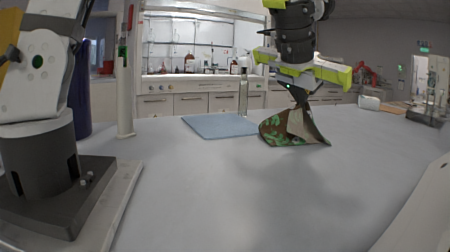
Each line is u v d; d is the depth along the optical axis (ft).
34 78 0.445
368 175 0.923
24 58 0.413
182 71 10.366
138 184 0.817
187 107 7.975
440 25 12.302
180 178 0.896
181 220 0.636
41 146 0.471
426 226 0.336
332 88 12.728
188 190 0.811
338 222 0.615
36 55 0.438
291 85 1.220
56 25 0.451
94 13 15.926
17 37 5.782
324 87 12.301
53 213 0.439
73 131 0.622
